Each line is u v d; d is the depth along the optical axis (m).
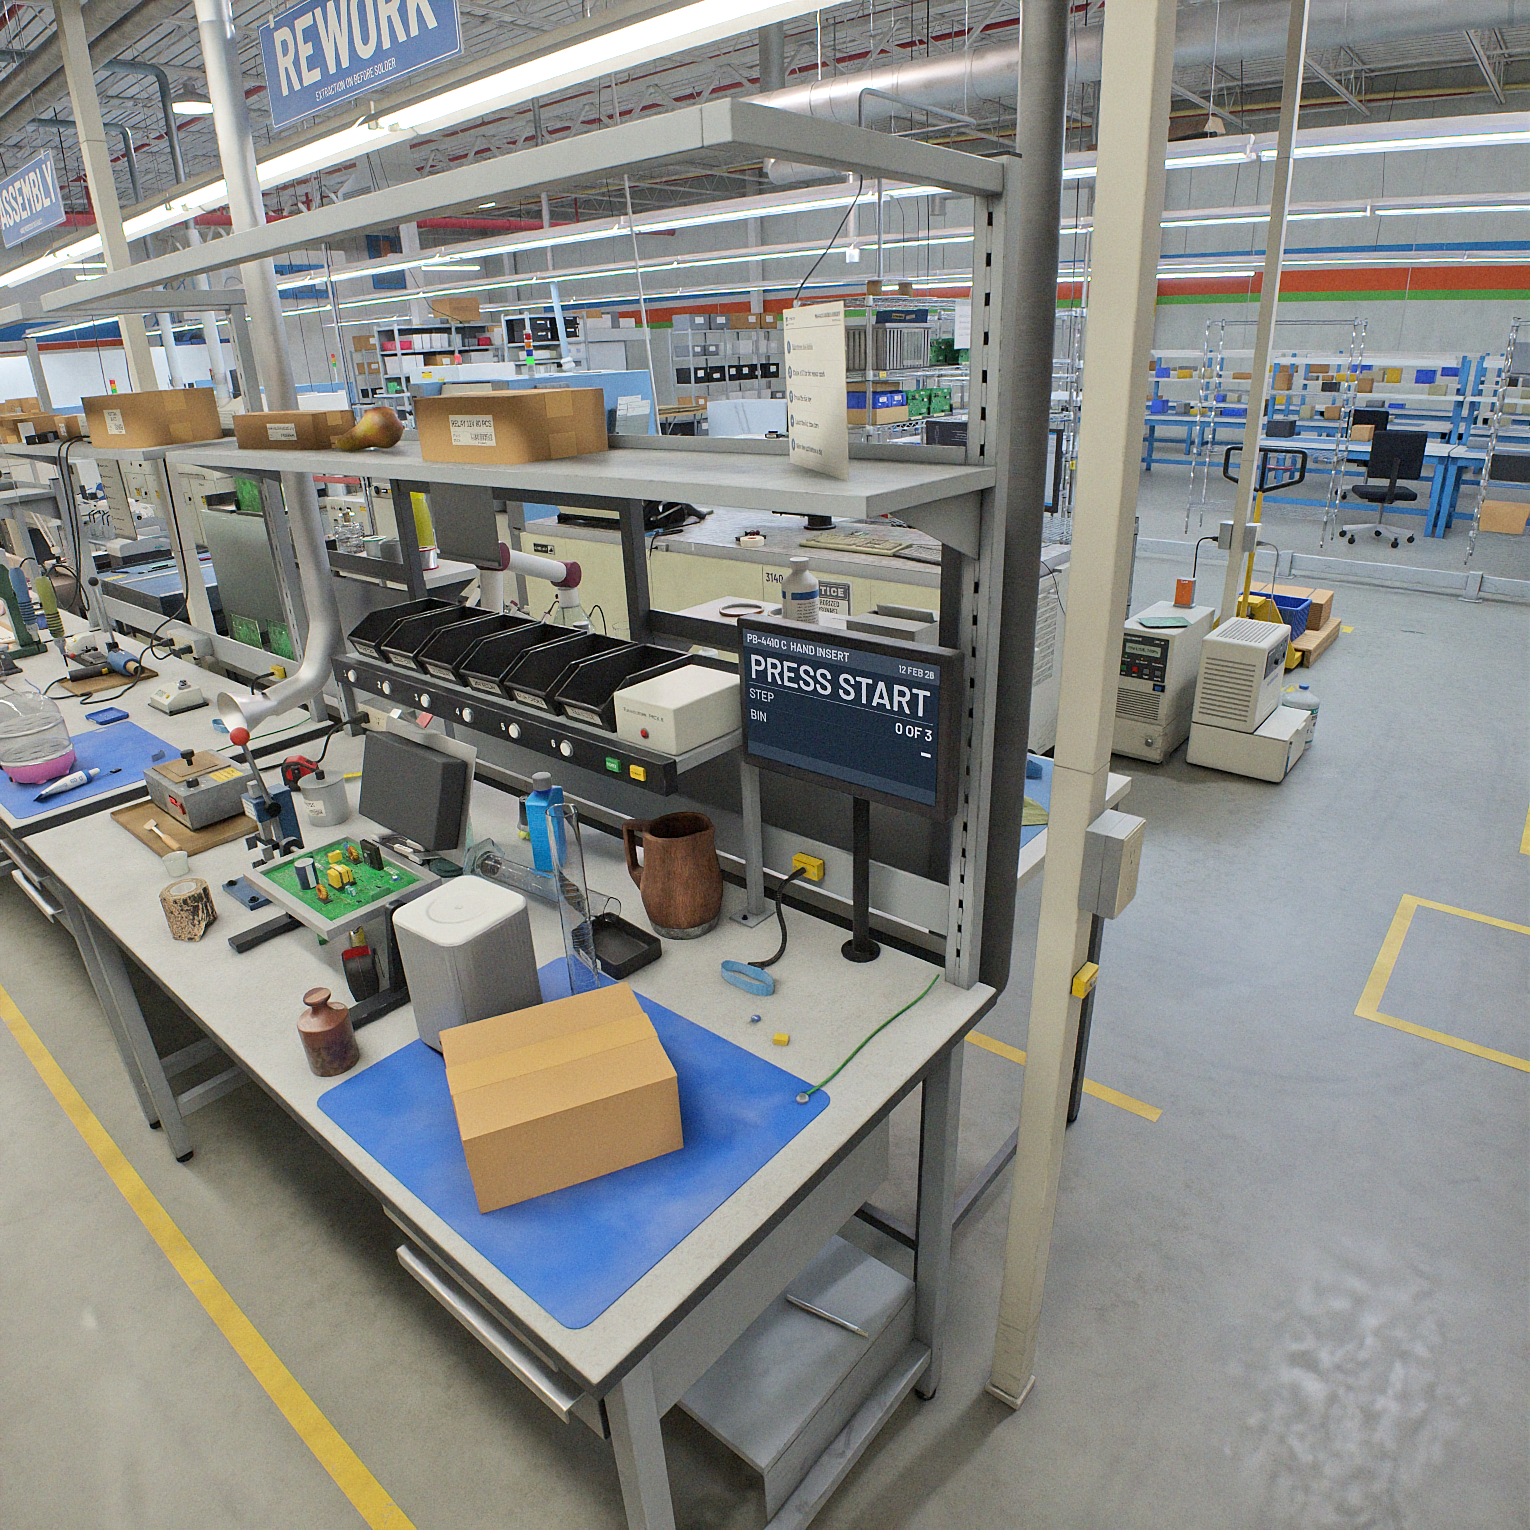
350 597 2.411
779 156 0.768
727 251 11.259
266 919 1.642
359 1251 2.080
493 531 1.755
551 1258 1.000
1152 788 4.080
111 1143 2.384
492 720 1.553
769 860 1.611
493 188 0.879
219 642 2.873
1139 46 0.915
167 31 10.333
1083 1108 2.406
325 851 1.577
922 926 1.443
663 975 1.460
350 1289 1.991
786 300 22.101
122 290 1.488
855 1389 1.543
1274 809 3.857
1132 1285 1.937
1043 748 4.105
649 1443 1.027
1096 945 2.157
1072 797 1.247
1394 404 13.475
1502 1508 1.482
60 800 2.132
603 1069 1.105
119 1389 1.776
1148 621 4.179
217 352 8.892
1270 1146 2.255
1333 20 5.432
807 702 1.318
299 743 2.476
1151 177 0.962
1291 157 3.663
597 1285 0.968
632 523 1.665
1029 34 1.050
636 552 1.688
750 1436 1.401
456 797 1.486
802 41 10.305
